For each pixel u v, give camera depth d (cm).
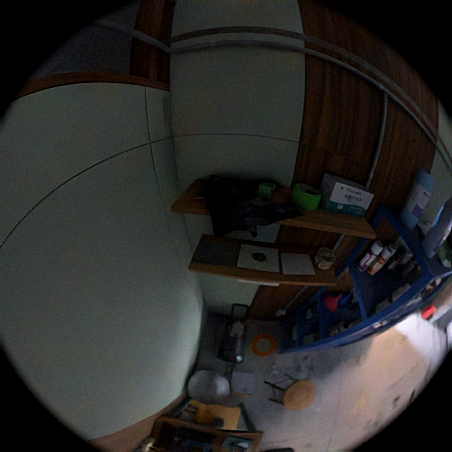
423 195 17.5
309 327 108.0
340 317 75.7
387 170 31.4
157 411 30.8
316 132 34.7
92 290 21.2
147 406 26.0
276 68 22.8
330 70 16.7
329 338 59.9
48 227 11.2
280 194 46.0
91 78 7.2
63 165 11.9
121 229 30.7
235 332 110.7
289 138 38.9
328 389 73.2
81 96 8.3
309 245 67.6
